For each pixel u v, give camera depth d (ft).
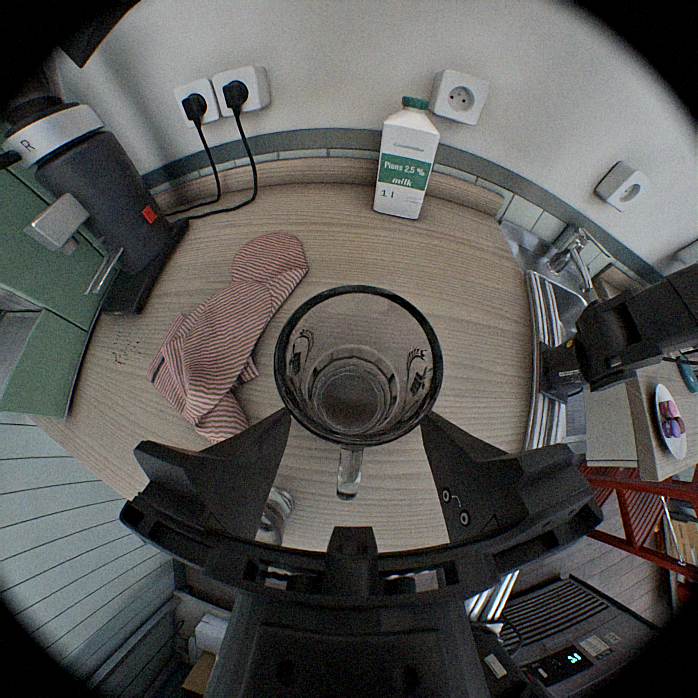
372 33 0.308
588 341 0.397
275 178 1.120
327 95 0.599
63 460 0.882
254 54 0.365
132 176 0.472
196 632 1.249
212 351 0.728
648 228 0.557
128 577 1.127
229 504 0.203
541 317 0.800
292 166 1.038
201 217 1.077
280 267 0.892
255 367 0.745
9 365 0.337
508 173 0.803
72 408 0.620
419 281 0.890
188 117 0.488
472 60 0.327
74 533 0.774
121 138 0.538
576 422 3.387
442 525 0.569
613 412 0.943
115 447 0.593
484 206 1.096
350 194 1.117
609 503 2.414
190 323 0.796
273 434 0.328
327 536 0.564
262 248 0.937
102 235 0.515
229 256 0.936
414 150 0.646
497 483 0.165
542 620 1.198
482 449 0.233
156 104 0.452
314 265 0.907
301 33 0.310
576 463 3.006
